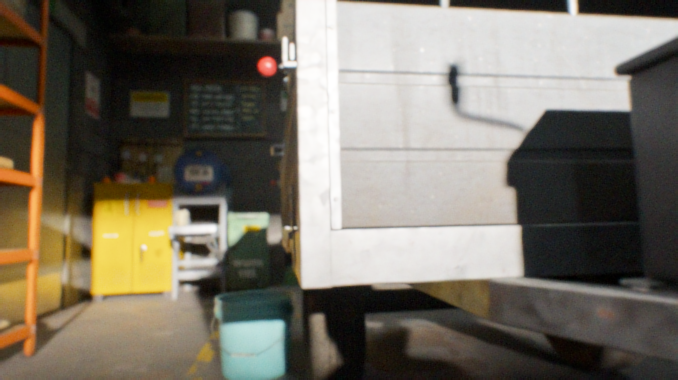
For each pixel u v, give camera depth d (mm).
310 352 1204
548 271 568
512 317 528
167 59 3926
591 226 583
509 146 582
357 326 1195
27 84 2512
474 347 1796
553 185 586
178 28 3728
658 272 453
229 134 3923
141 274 3256
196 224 3826
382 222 546
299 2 552
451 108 575
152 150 3817
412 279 539
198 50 3854
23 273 2456
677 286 448
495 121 583
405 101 566
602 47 619
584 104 606
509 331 2045
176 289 3206
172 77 3915
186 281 3666
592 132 603
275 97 4039
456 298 666
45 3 1966
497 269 557
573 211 587
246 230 3309
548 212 581
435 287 753
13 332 1705
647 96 464
